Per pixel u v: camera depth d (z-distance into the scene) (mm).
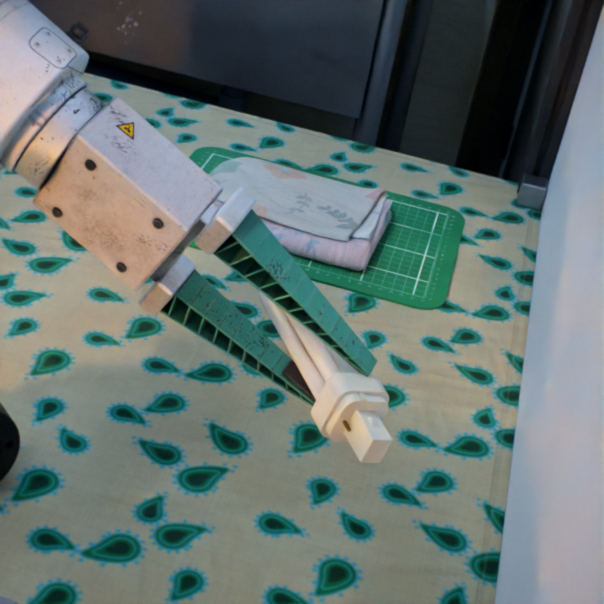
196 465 804
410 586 738
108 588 695
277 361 654
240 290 1011
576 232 840
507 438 889
